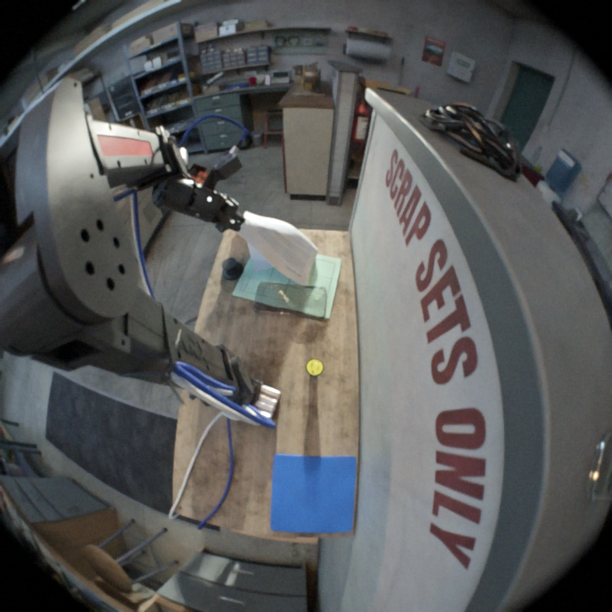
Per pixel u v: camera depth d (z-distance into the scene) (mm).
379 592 110
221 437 369
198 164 2131
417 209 215
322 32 1229
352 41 1221
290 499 312
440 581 55
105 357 83
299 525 285
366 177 438
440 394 159
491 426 93
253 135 2267
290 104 1088
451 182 122
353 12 937
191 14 770
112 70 1069
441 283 172
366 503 272
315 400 412
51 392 926
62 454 714
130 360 107
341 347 464
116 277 74
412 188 223
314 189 1734
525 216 104
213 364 225
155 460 872
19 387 839
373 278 393
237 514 293
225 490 312
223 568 485
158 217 1584
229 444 341
